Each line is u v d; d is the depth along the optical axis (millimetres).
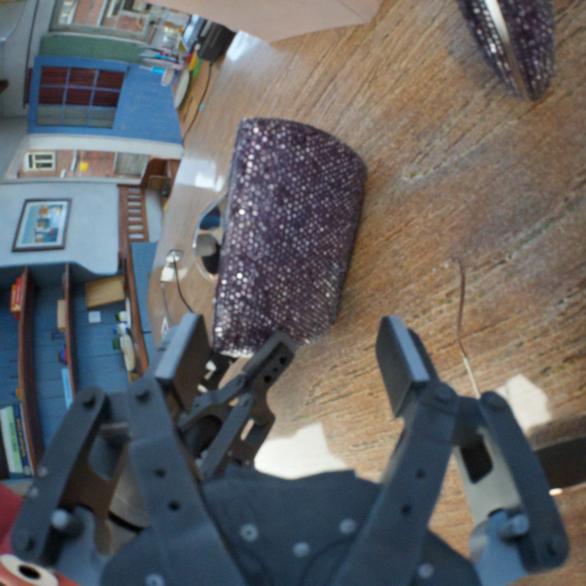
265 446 356
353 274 223
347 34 191
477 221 141
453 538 144
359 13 159
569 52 64
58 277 1449
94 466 64
